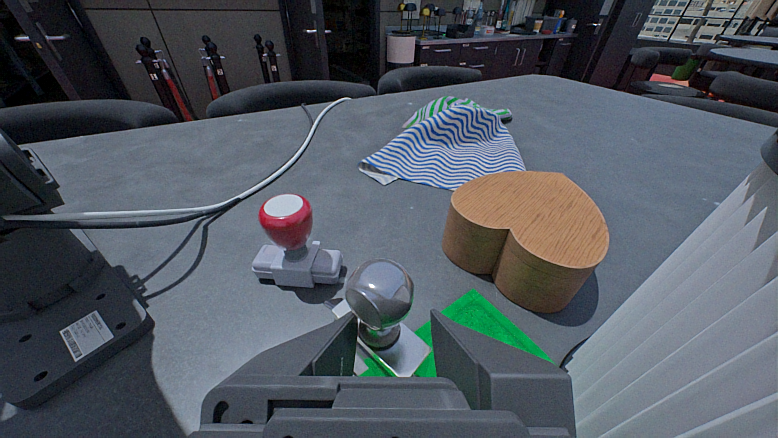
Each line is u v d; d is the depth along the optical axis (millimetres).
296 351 84
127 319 196
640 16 3992
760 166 95
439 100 540
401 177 375
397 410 54
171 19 1969
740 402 77
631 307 131
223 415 64
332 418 51
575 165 424
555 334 207
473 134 463
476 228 221
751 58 1404
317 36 1804
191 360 185
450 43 2568
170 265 248
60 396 167
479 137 469
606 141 501
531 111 625
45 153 406
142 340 195
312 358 79
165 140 452
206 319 209
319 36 1777
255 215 307
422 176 381
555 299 208
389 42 2289
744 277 79
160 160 399
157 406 164
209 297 224
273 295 227
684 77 5663
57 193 196
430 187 363
